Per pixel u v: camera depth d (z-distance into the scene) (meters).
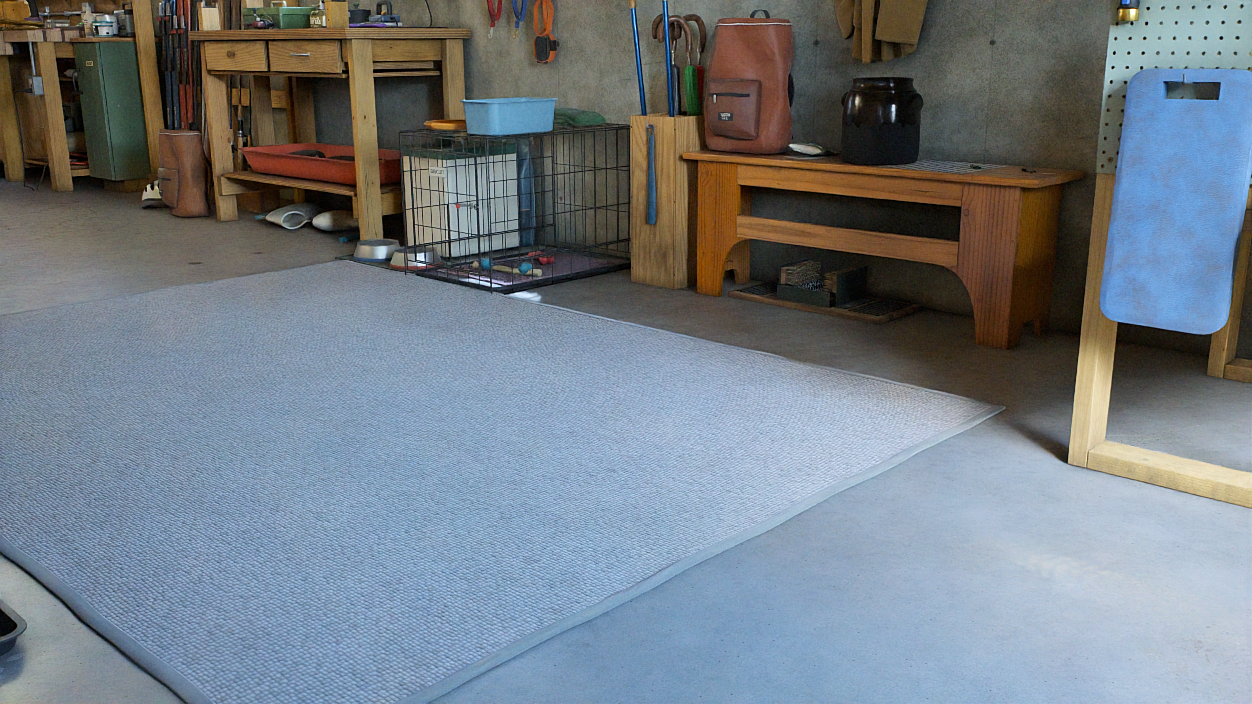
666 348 3.151
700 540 1.936
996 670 1.545
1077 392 2.251
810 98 3.766
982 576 1.816
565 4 4.445
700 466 2.274
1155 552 1.898
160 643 1.612
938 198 3.194
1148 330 3.164
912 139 3.336
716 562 1.869
